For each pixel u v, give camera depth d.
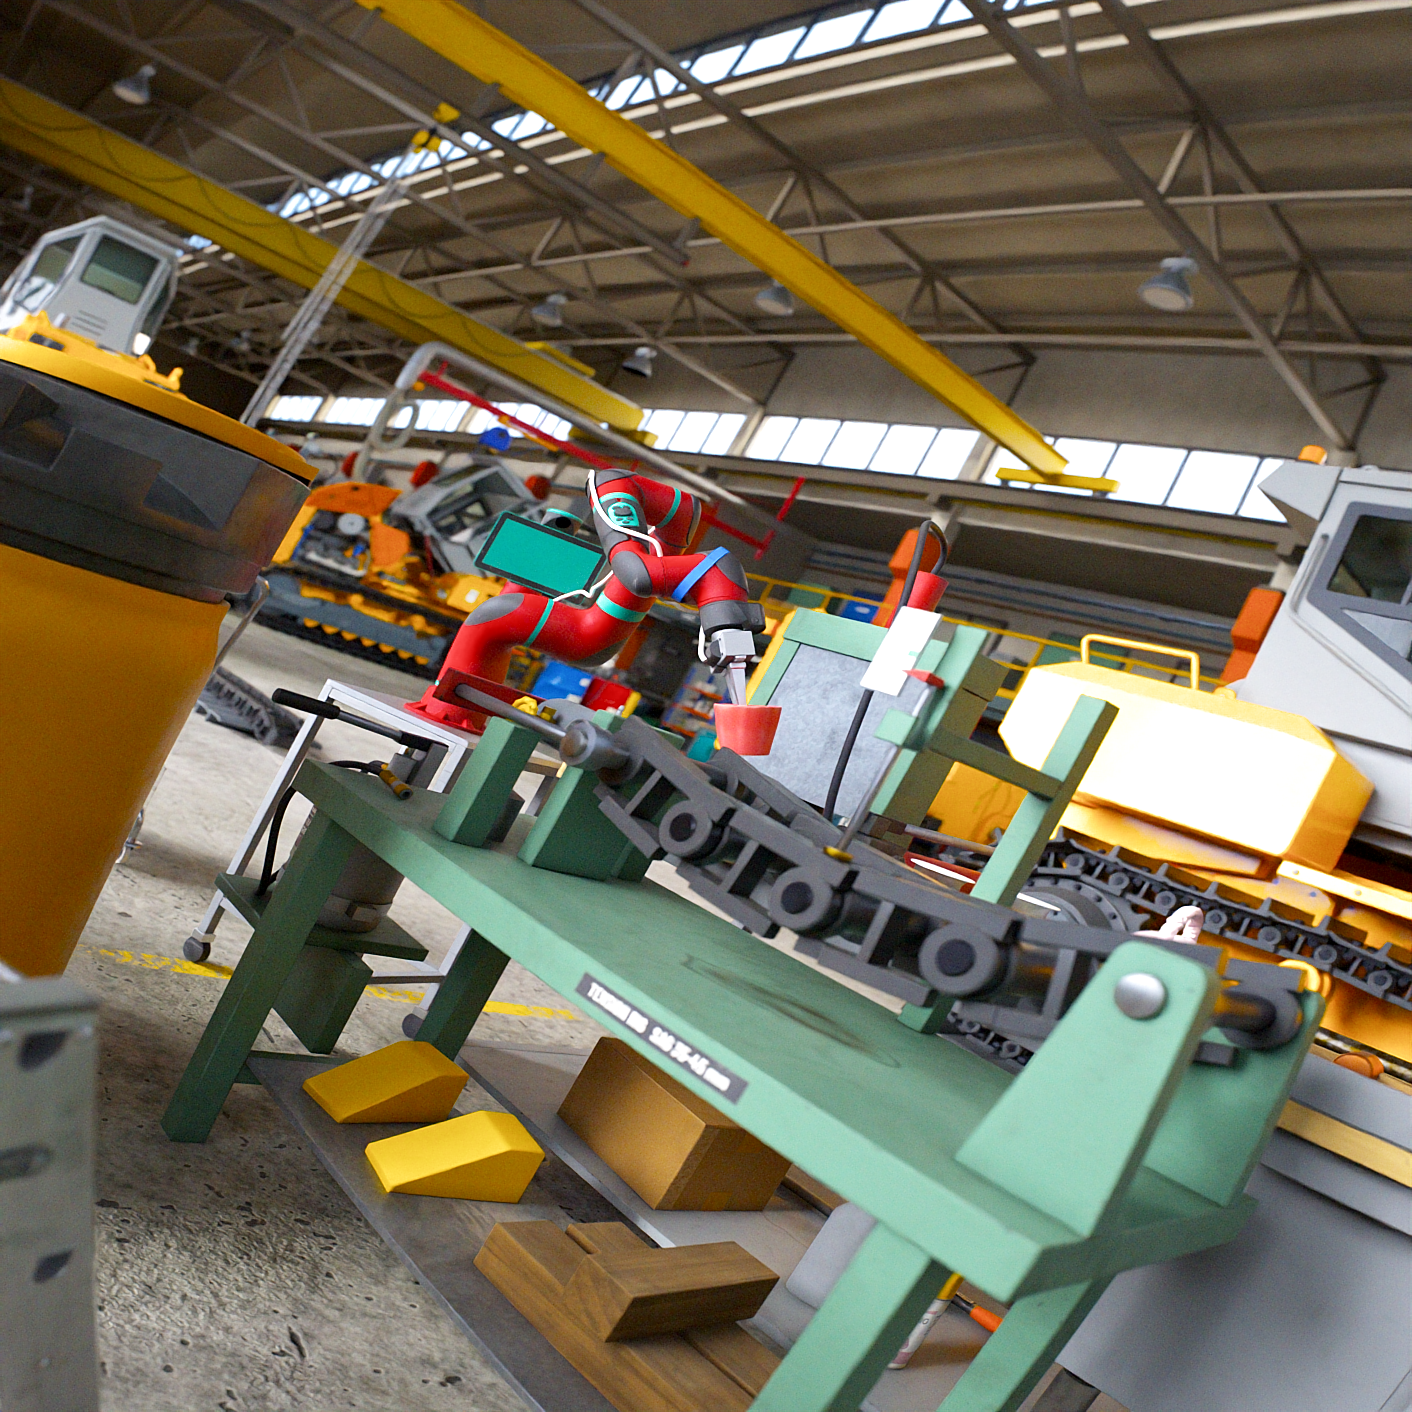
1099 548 17.354
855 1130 0.922
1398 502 4.317
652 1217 1.740
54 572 1.242
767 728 1.868
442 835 1.581
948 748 1.242
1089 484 16.877
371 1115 1.667
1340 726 4.175
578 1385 1.166
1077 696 4.473
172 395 1.370
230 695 6.245
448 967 2.586
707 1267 1.292
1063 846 4.372
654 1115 1.861
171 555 1.355
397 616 16.720
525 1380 1.143
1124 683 4.411
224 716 5.832
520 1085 2.124
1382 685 4.061
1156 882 4.088
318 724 2.542
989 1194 0.863
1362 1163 1.091
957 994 1.039
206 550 1.409
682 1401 1.094
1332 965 3.575
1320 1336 1.110
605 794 1.507
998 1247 0.795
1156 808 4.076
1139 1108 0.840
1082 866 4.312
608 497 2.203
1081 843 4.272
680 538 2.371
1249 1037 1.047
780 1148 0.956
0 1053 0.562
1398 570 5.125
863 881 1.159
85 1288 0.708
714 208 12.358
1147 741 4.200
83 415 1.325
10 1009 0.556
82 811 1.413
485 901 1.354
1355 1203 1.101
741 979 1.360
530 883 1.481
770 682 2.400
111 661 1.338
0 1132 0.584
